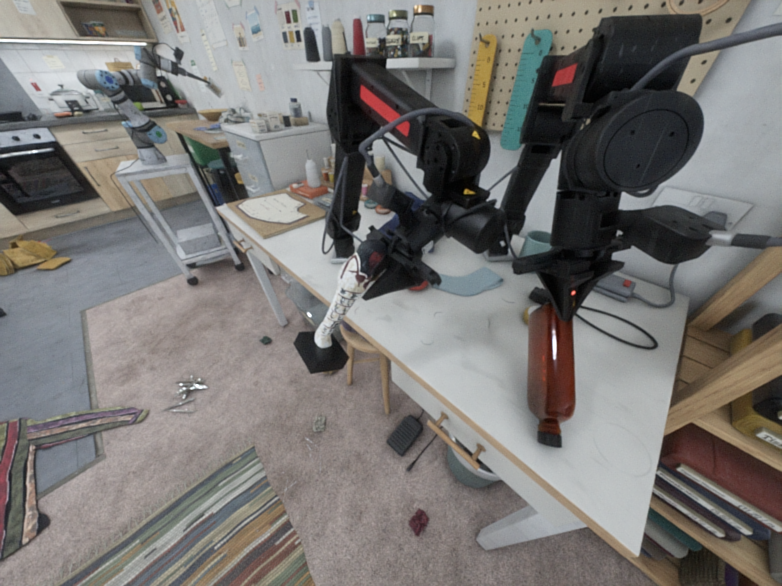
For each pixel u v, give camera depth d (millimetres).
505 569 798
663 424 404
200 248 1809
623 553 309
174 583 777
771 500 475
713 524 556
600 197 241
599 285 631
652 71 186
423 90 869
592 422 408
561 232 272
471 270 720
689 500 569
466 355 506
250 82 1635
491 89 709
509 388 453
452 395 444
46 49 2225
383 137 482
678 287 650
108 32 2398
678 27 187
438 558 818
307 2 1026
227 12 1442
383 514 901
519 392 447
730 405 481
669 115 166
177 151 2740
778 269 487
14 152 2041
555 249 281
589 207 247
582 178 219
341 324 904
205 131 1554
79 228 2543
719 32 431
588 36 538
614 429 399
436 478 980
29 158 2104
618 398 437
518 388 453
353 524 881
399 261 327
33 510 903
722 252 568
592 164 191
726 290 553
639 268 689
